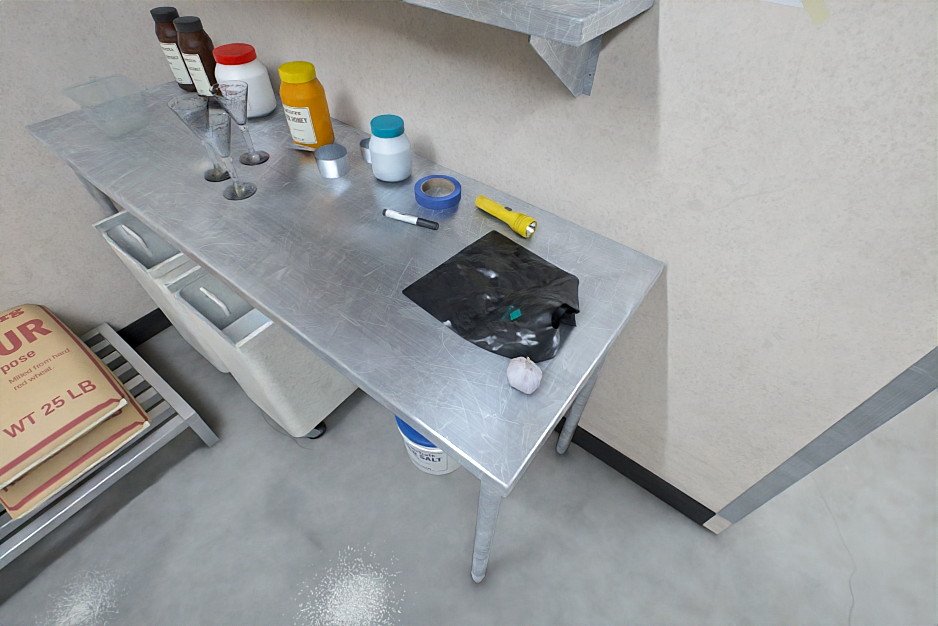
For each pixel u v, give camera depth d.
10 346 1.279
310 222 0.996
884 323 0.762
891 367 0.798
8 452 1.094
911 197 0.643
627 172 0.887
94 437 1.257
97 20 1.299
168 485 1.475
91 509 1.419
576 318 0.825
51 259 1.479
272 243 0.944
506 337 0.757
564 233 0.994
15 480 1.141
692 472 1.314
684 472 1.337
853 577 1.348
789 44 0.626
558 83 0.866
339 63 1.209
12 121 1.255
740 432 1.108
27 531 1.191
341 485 1.491
